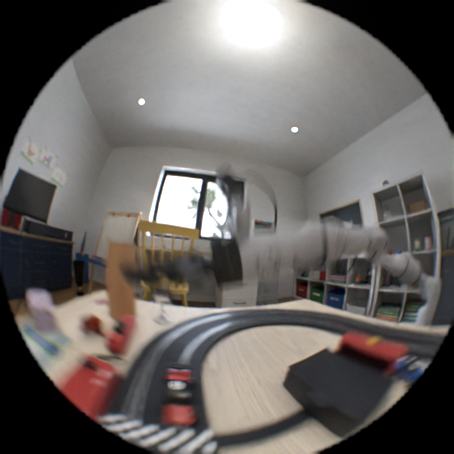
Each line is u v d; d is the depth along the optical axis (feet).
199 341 0.717
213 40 1.195
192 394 0.258
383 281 2.594
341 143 4.862
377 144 3.041
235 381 0.391
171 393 0.201
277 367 0.485
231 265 0.503
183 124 5.125
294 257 0.569
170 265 0.371
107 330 0.489
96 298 0.813
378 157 3.200
